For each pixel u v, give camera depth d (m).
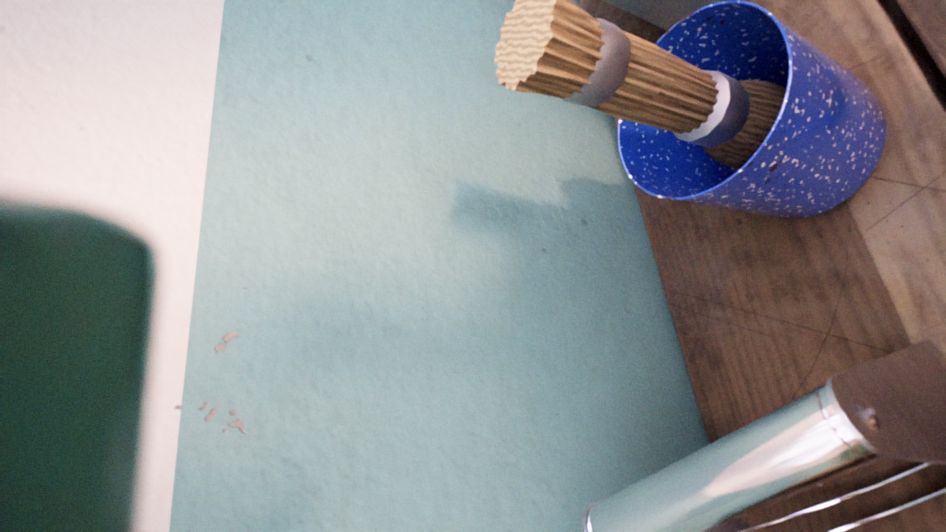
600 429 0.272
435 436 0.225
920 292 0.217
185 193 0.215
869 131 0.221
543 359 0.272
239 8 0.269
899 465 0.216
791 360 0.260
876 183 0.235
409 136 0.291
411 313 0.244
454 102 0.322
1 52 0.201
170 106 0.227
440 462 0.221
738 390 0.282
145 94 0.224
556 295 0.296
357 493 0.200
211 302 0.202
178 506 0.170
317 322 0.220
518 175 0.323
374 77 0.296
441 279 0.261
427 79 0.318
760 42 0.240
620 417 0.282
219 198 0.221
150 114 0.221
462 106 0.324
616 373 0.294
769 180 0.210
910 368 0.164
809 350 0.253
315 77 0.275
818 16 0.265
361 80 0.290
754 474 0.146
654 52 0.191
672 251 0.330
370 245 0.249
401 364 0.231
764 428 0.146
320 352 0.215
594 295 0.312
